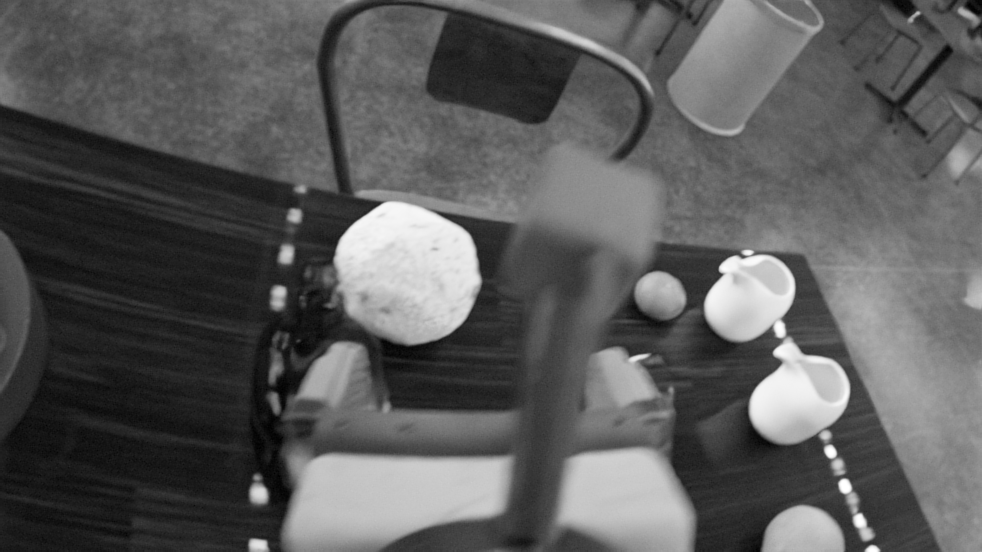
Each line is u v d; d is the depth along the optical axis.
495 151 1.818
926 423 1.885
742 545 0.418
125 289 0.278
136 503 0.190
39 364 0.191
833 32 4.807
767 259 0.607
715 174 2.411
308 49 1.626
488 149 1.806
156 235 0.322
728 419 0.524
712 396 0.537
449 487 0.108
